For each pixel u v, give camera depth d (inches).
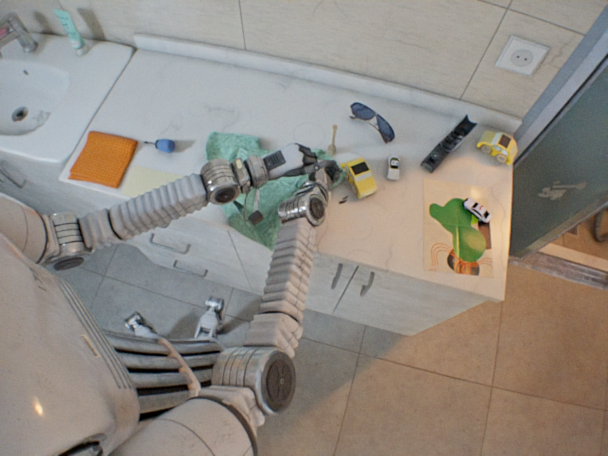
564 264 69.38
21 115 47.33
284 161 29.22
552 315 65.87
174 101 40.70
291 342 22.77
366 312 54.01
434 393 61.03
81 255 26.58
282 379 20.13
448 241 34.83
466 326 65.25
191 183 28.41
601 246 71.12
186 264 58.48
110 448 16.64
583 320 65.43
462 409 59.98
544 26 28.24
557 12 26.70
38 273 16.90
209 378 40.26
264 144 38.61
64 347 14.03
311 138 38.94
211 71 42.37
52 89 46.43
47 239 23.52
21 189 53.90
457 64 34.93
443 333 64.80
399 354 63.48
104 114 40.10
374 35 34.87
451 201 36.39
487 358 63.12
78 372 13.70
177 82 41.75
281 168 29.32
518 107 37.06
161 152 38.20
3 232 19.16
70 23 39.49
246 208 35.26
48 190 50.01
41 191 51.53
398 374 62.23
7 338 11.95
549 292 67.52
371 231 35.17
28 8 41.85
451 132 38.89
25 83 46.80
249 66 42.31
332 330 64.97
